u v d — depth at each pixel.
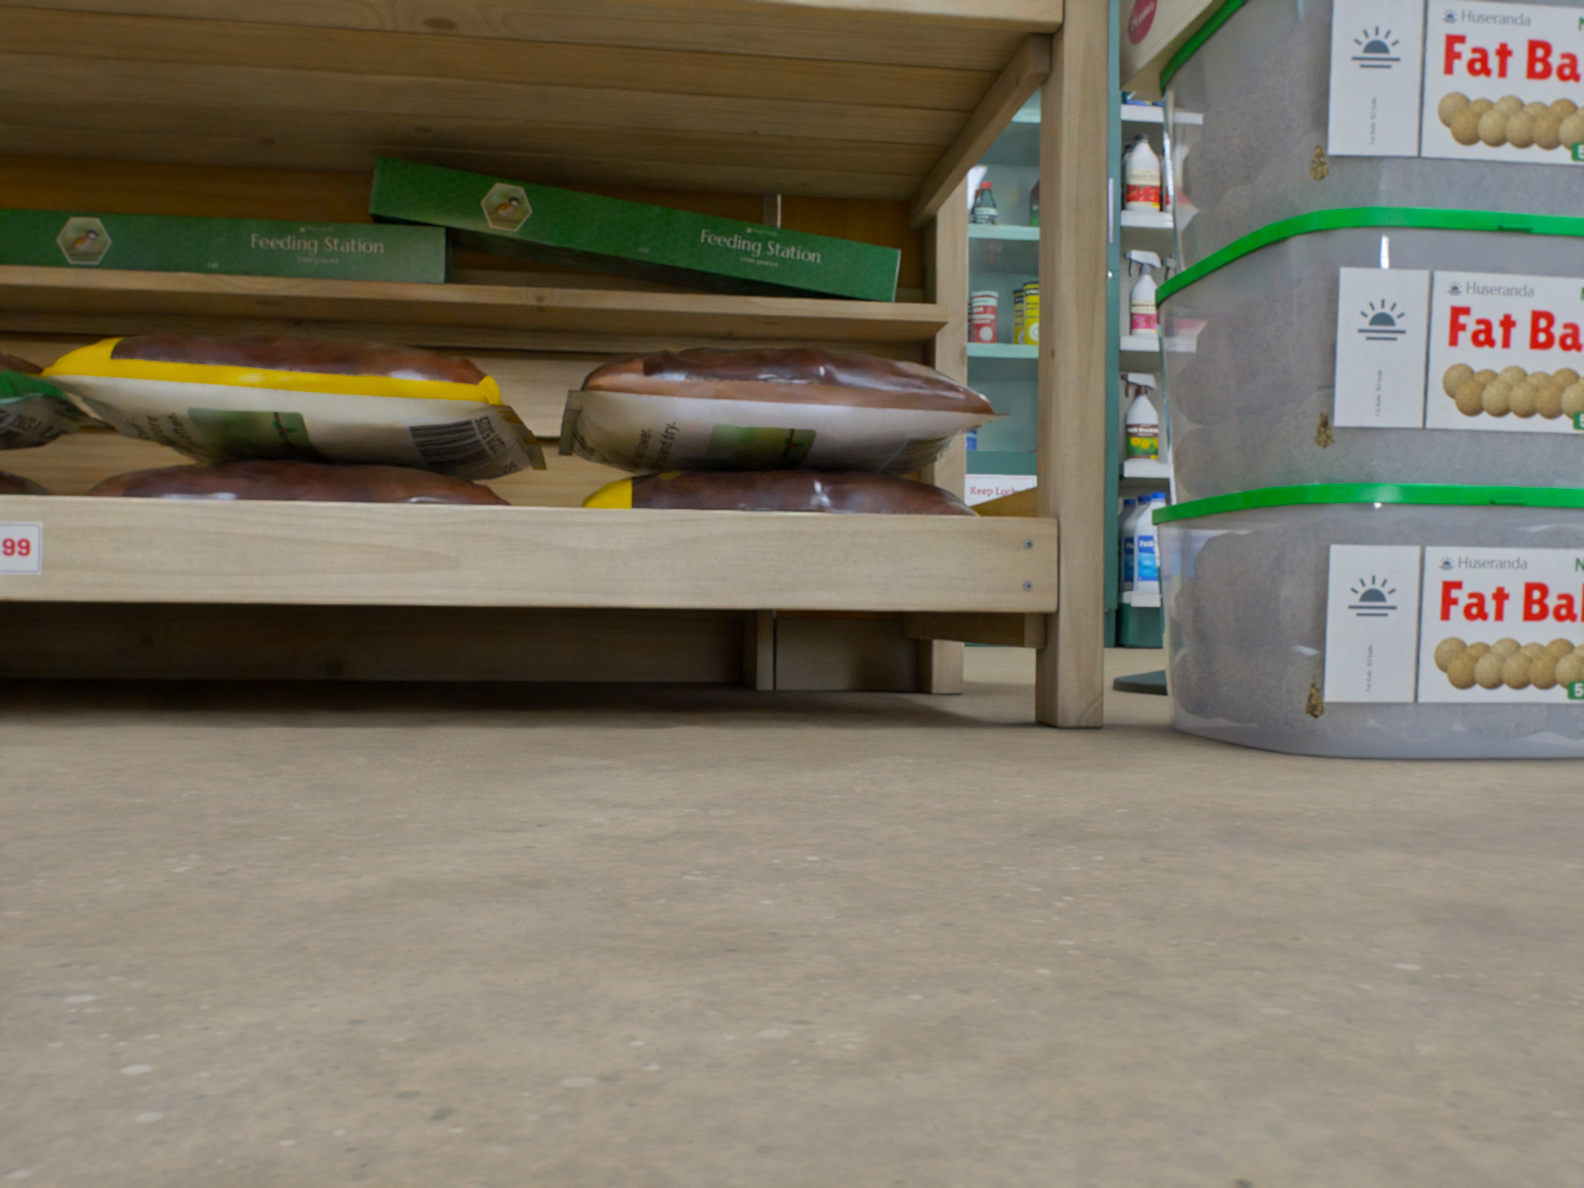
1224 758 0.823
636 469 1.203
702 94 1.201
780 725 1.026
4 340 1.368
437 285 1.305
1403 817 0.586
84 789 0.626
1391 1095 0.244
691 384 1.075
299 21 1.058
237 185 1.416
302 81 1.178
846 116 1.246
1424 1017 0.292
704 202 1.479
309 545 0.955
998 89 1.146
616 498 1.075
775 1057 0.261
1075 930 0.369
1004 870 0.454
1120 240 3.868
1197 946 0.352
